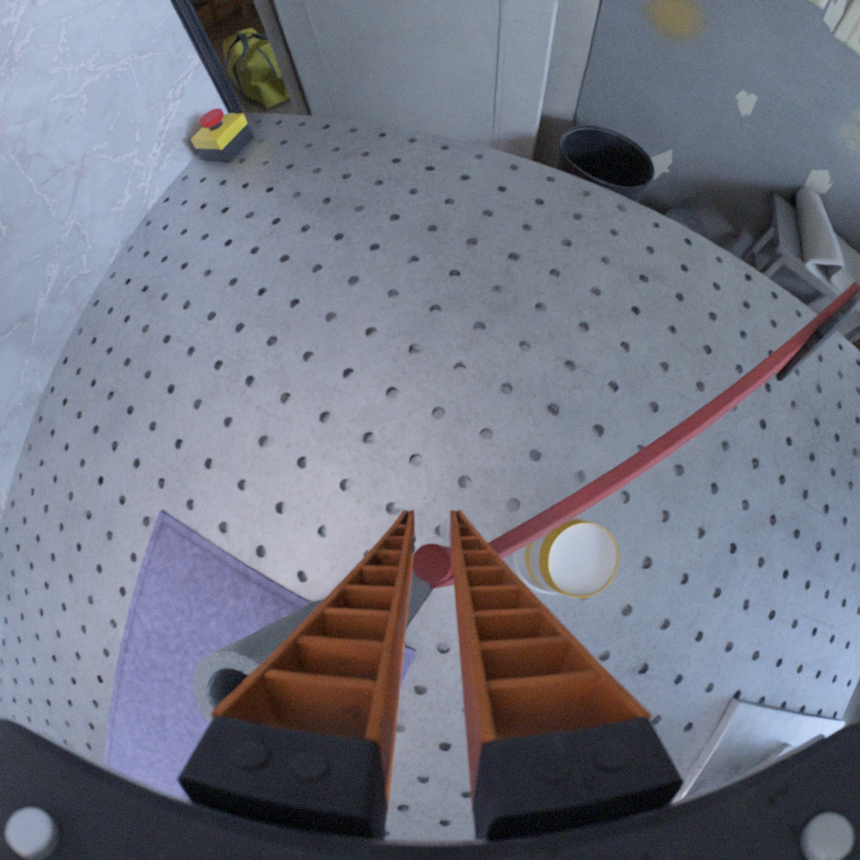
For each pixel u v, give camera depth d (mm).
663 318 404
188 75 402
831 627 305
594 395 391
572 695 52
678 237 427
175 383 427
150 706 341
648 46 670
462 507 377
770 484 355
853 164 550
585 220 438
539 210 444
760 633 320
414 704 339
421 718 335
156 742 330
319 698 53
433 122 1144
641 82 800
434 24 750
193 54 380
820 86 435
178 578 374
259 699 51
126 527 394
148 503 398
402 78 990
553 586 279
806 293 1120
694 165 980
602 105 955
